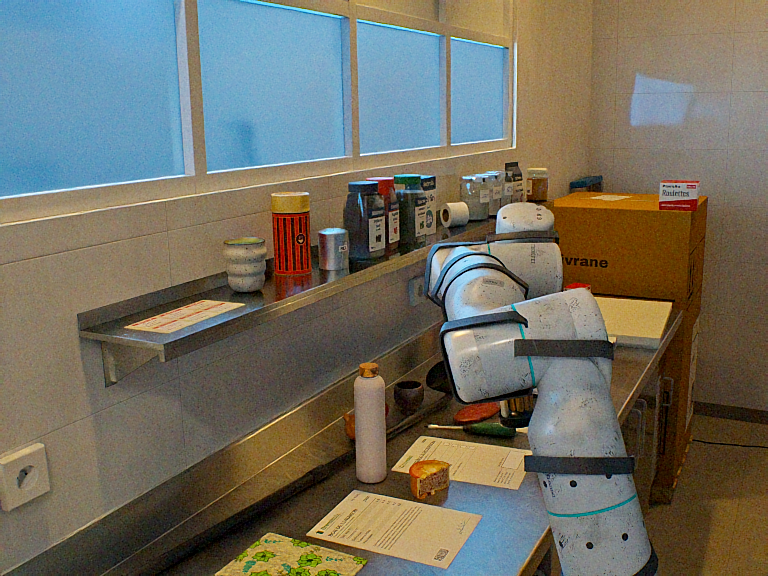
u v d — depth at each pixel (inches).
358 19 84.51
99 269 54.68
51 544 52.72
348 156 85.41
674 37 162.38
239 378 69.92
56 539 53.13
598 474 33.20
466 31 110.59
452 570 56.10
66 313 52.45
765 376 167.21
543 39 139.63
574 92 160.88
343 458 72.88
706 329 171.20
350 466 73.27
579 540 33.66
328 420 82.75
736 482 142.99
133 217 57.10
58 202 52.08
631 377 95.68
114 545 56.94
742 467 148.93
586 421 33.58
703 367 173.11
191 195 63.03
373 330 91.66
